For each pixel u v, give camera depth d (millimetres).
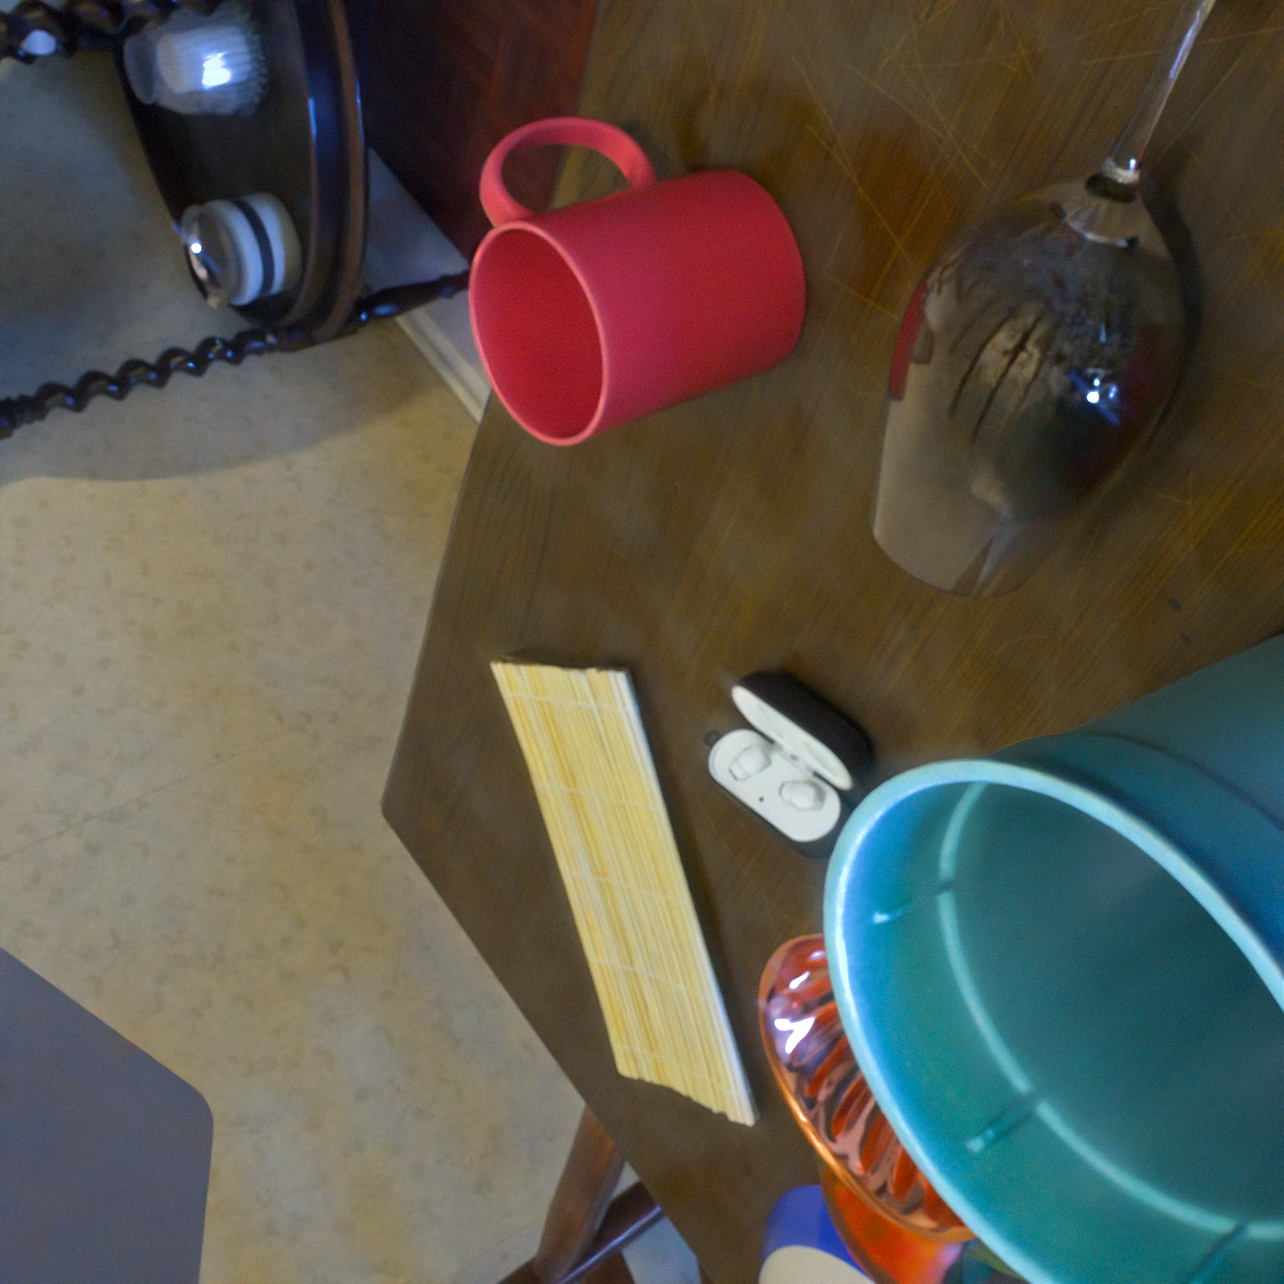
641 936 885
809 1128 658
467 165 2113
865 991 499
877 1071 499
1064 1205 487
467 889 1044
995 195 553
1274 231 482
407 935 1617
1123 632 576
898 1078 500
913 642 658
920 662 658
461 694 960
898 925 501
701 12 627
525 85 1968
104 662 1702
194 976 1534
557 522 822
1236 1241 455
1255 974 545
